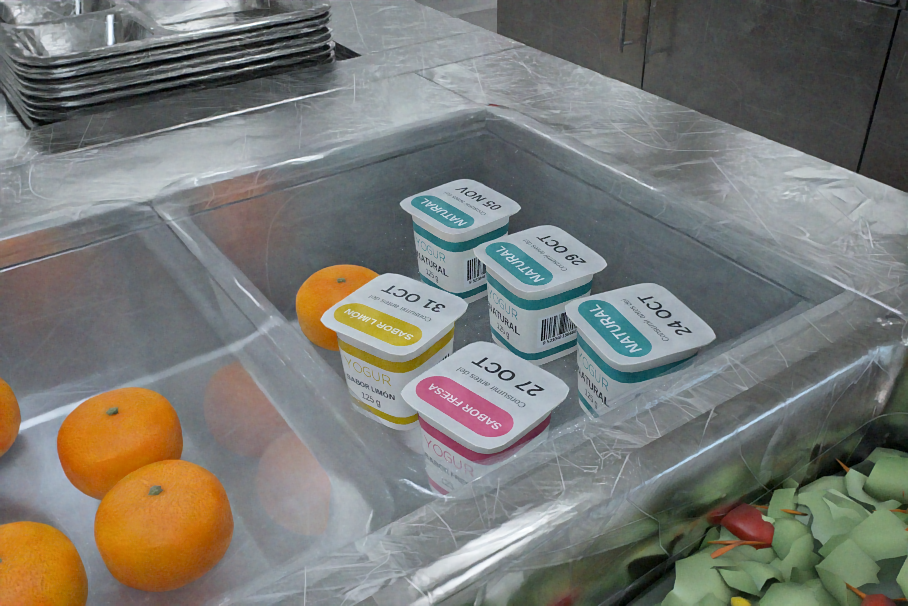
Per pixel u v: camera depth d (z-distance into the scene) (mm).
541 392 413
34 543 368
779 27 1834
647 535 333
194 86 690
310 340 541
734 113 2005
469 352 441
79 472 425
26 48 656
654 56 2154
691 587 328
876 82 1694
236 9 832
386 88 682
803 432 374
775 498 365
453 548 298
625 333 452
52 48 712
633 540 329
